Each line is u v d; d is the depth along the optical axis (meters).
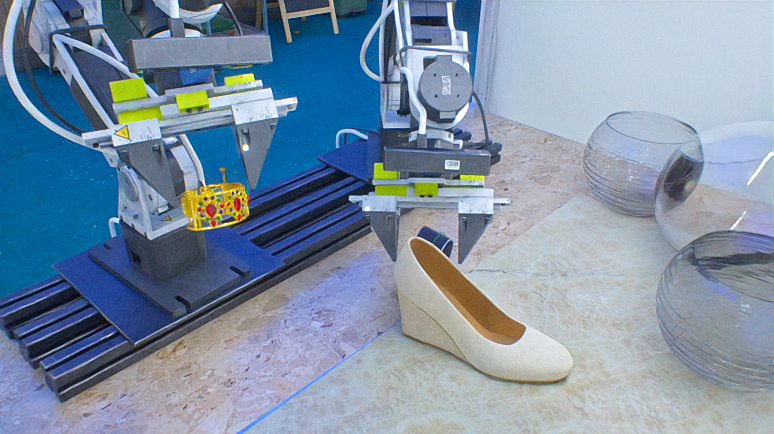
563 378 0.777
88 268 0.871
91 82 0.773
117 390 0.745
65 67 0.786
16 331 0.768
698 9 1.123
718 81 1.144
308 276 0.945
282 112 0.645
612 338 0.841
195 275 0.847
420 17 0.867
